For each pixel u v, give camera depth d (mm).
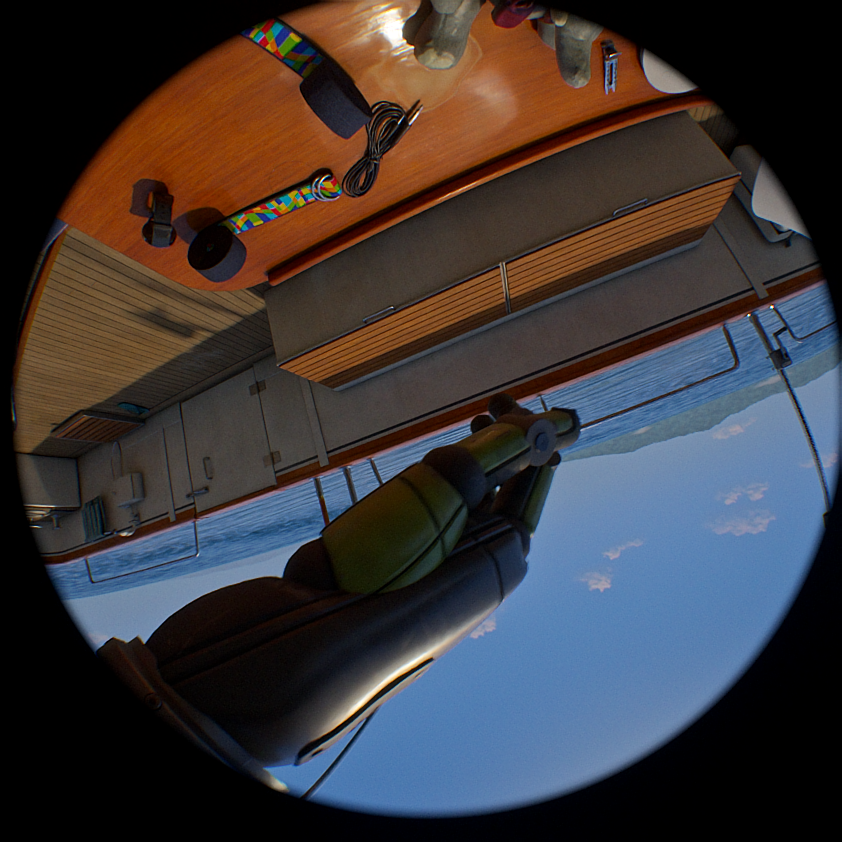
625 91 485
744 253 1695
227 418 2388
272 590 77
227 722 58
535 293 1757
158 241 439
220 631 68
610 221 1353
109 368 1874
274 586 79
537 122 515
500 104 470
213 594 81
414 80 407
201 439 2422
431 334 1829
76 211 388
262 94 365
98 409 2227
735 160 1568
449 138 505
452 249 1526
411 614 83
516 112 489
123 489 2445
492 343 1985
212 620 70
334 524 93
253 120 391
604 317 1847
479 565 96
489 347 1986
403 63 382
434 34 330
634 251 1636
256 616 71
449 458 106
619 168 1389
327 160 480
